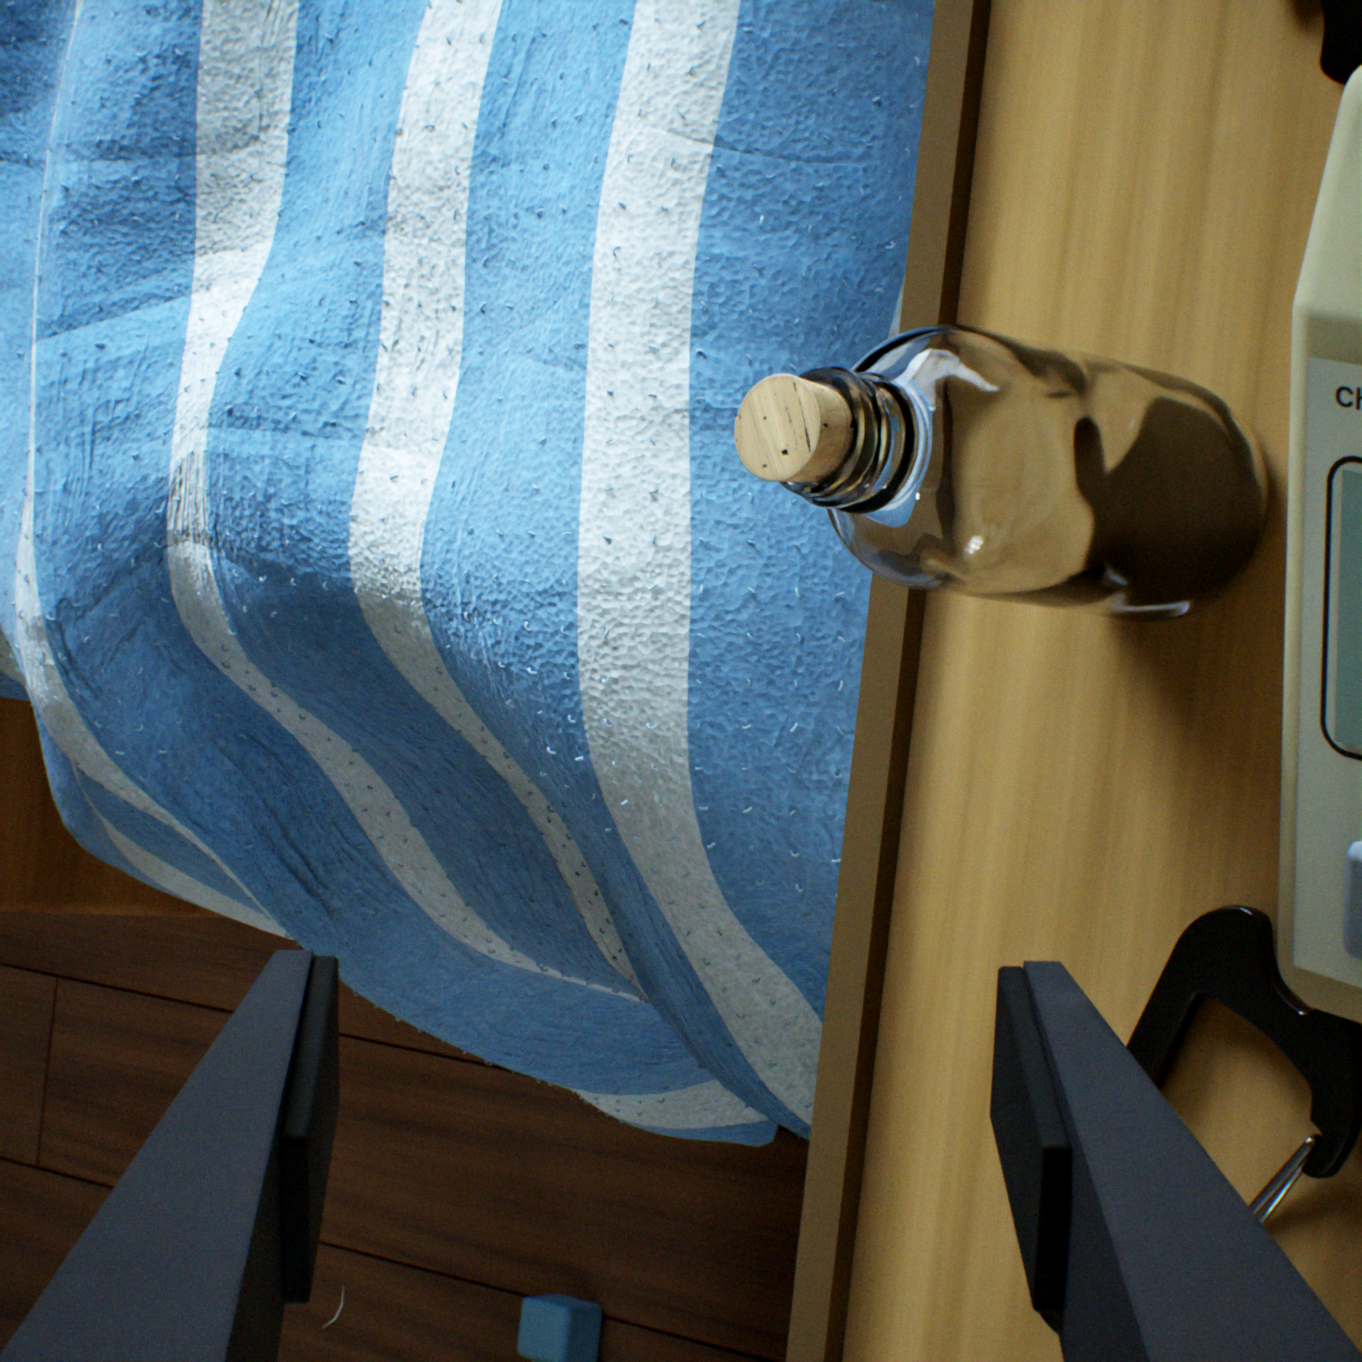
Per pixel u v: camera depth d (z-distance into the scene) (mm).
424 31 1013
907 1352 611
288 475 1020
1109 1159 252
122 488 1065
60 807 1275
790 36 961
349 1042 1775
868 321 976
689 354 954
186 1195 242
